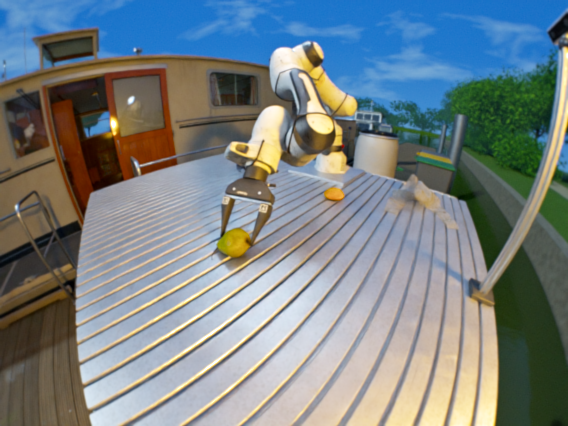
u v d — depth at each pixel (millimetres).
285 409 162
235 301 316
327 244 455
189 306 302
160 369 198
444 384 143
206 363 214
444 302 271
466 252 369
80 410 393
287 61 462
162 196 765
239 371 207
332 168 925
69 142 2055
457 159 2674
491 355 145
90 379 151
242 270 386
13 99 821
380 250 438
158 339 238
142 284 337
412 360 190
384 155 1681
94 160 4067
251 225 542
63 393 421
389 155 1675
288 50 476
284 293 332
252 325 274
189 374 197
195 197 737
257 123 446
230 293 332
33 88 952
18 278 986
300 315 288
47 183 1435
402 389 158
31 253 1369
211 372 211
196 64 2346
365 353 217
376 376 184
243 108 3260
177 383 182
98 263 378
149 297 310
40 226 1452
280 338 253
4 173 956
